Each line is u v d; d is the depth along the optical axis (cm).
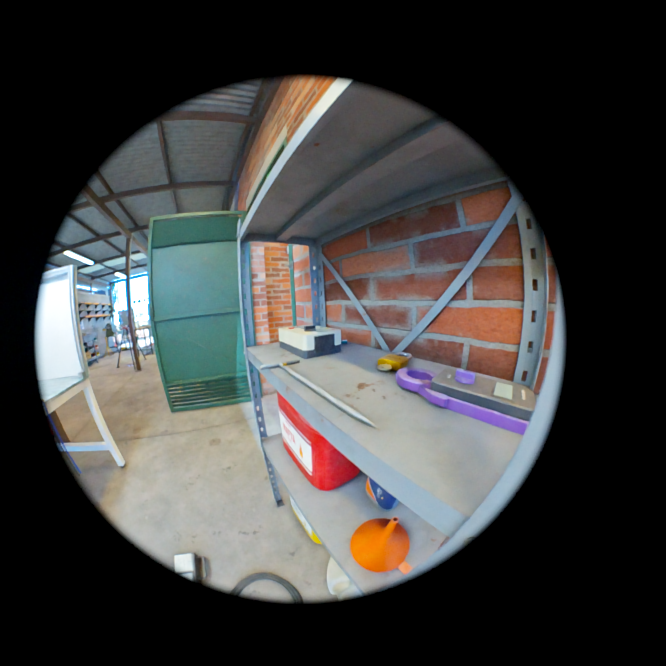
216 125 106.2
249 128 122.3
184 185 184.5
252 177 137.5
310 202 36.9
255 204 33.9
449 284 28.6
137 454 93.9
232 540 51.0
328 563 41.0
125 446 98.0
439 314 31.8
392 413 19.0
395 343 43.4
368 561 18.7
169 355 156.8
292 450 52.1
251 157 137.8
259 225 48.7
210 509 66.5
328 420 19.5
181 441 120.1
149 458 93.7
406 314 39.3
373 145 17.2
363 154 19.6
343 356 43.4
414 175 22.4
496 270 19.6
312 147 18.8
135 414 146.6
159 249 136.3
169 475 83.8
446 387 17.4
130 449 96.6
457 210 22.5
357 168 22.8
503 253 17.6
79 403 139.8
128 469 77.4
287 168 21.1
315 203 35.3
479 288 23.2
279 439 66.4
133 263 435.0
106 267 356.3
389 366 31.2
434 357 33.9
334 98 8.7
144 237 301.1
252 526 60.1
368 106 10.4
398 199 32.3
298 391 27.0
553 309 11.8
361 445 14.8
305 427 41.0
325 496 39.6
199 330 166.0
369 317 50.3
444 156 15.3
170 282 147.2
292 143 17.0
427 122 10.2
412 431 15.2
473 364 25.9
